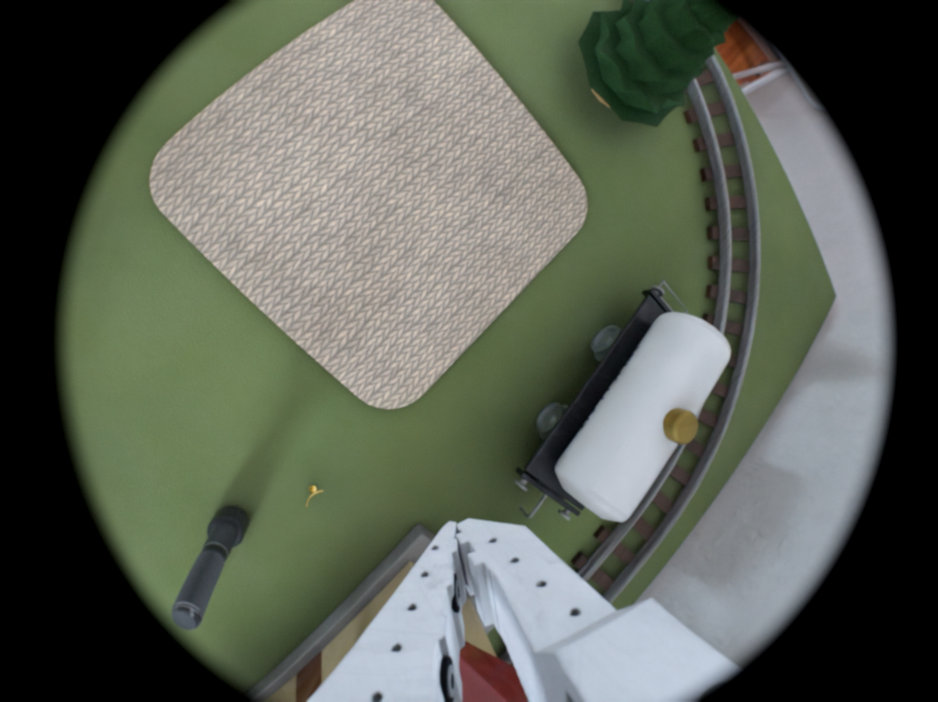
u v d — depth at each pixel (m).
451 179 0.188
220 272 0.161
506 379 0.212
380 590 0.187
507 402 0.213
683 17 0.143
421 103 0.180
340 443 0.186
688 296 0.251
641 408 0.165
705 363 0.166
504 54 0.193
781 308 0.288
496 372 0.209
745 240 0.263
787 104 0.762
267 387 0.172
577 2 0.204
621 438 0.162
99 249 0.142
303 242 0.169
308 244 0.170
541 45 0.200
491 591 0.078
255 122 0.156
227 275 0.160
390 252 0.182
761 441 0.307
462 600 0.087
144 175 0.145
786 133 0.670
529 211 0.204
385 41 0.170
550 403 0.215
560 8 0.201
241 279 0.162
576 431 0.195
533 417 0.220
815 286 0.305
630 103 0.193
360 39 0.167
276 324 0.169
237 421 0.169
